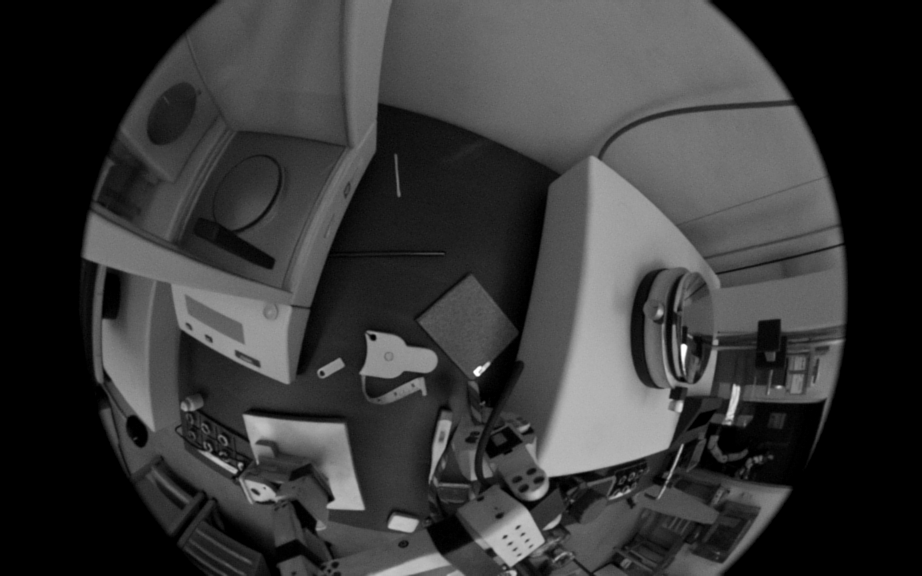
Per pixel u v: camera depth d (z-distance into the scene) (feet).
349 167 0.778
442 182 1.156
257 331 0.656
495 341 1.105
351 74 0.424
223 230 0.227
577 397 0.766
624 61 0.531
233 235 0.256
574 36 0.517
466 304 1.083
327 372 0.908
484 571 0.253
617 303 0.862
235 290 0.344
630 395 0.856
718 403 1.023
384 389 0.986
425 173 1.135
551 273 1.032
